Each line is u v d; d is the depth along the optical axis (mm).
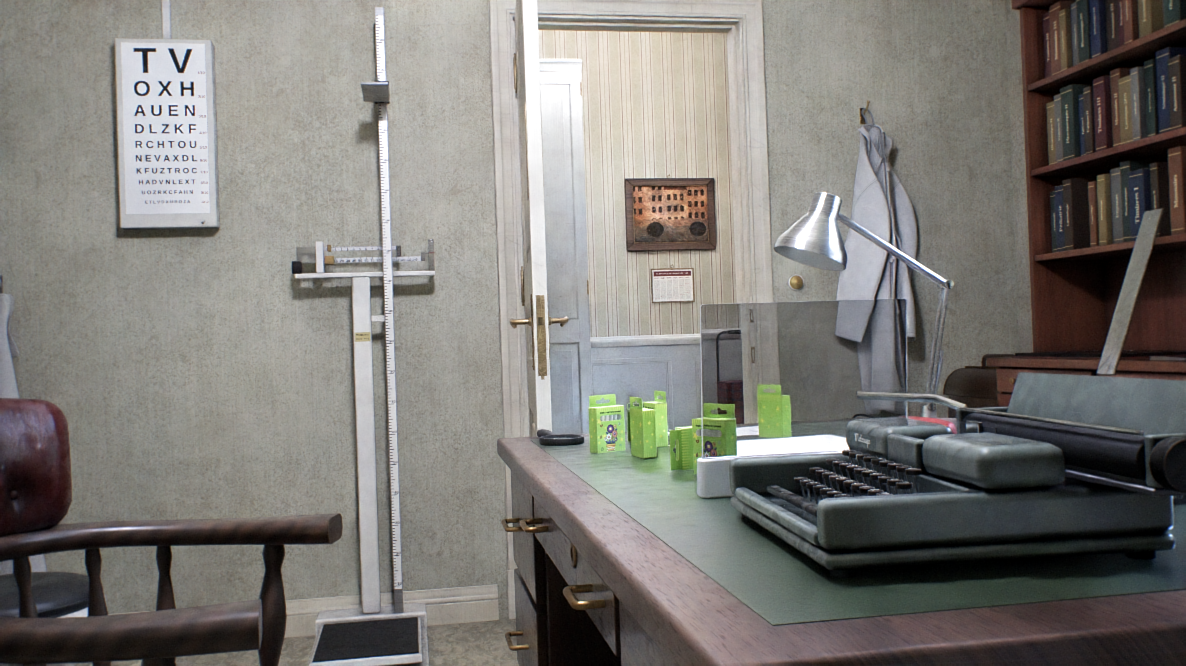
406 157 3526
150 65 3318
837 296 3749
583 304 5482
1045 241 3340
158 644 965
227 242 3418
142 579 3352
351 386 3480
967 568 807
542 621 1678
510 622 3499
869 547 784
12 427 1381
